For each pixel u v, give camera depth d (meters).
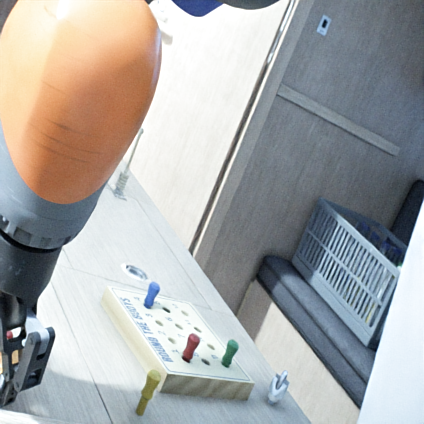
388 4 2.711
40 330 0.699
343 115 2.801
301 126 2.736
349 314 2.559
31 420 0.735
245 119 2.887
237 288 2.875
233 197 2.701
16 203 0.631
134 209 1.493
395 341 0.274
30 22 0.567
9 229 0.647
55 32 0.551
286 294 2.689
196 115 2.756
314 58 2.656
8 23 0.599
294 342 2.622
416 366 0.255
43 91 0.567
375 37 2.738
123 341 1.014
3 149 0.617
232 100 2.662
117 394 0.895
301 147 2.770
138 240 1.361
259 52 2.607
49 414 0.793
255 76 2.610
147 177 2.879
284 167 2.768
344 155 2.872
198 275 1.368
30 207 0.630
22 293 0.692
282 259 2.845
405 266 0.282
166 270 1.309
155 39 0.584
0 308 0.710
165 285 1.250
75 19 0.551
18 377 0.712
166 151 2.830
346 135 2.841
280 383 1.072
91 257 1.192
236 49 2.667
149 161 2.878
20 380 0.710
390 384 0.272
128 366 0.964
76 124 0.581
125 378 0.935
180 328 1.083
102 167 0.620
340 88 2.751
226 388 1.017
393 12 2.733
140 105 0.593
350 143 2.864
